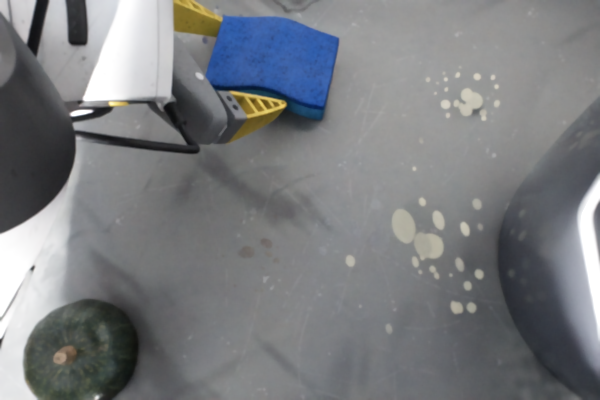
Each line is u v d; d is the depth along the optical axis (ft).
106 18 0.537
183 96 0.794
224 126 0.832
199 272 1.050
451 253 1.046
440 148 1.111
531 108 1.132
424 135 1.121
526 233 0.794
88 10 0.543
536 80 1.150
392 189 1.088
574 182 0.630
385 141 1.119
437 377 0.979
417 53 1.179
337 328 1.010
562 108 1.129
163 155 1.125
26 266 0.430
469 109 1.132
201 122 0.811
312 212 1.079
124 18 0.530
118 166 1.121
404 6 1.215
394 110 1.140
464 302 1.017
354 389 0.977
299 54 1.087
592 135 0.621
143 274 1.052
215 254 1.059
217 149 1.125
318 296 1.029
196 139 0.833
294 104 1.086
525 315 0.846
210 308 1.028
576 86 1.143
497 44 1.179
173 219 1.083
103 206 1.096
